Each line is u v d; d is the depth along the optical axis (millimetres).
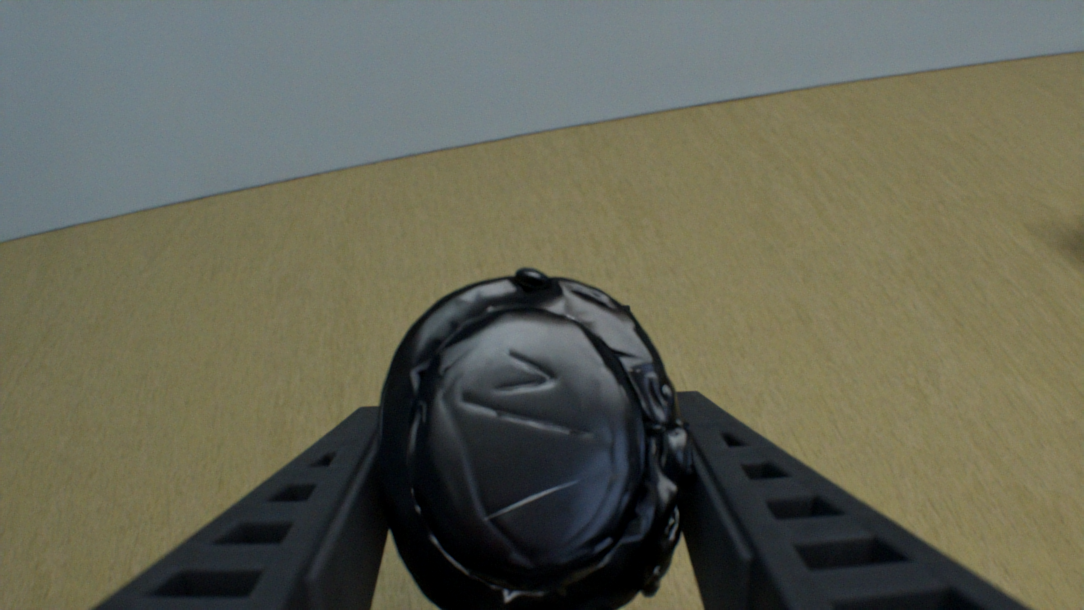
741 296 383
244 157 497
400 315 398
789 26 503
